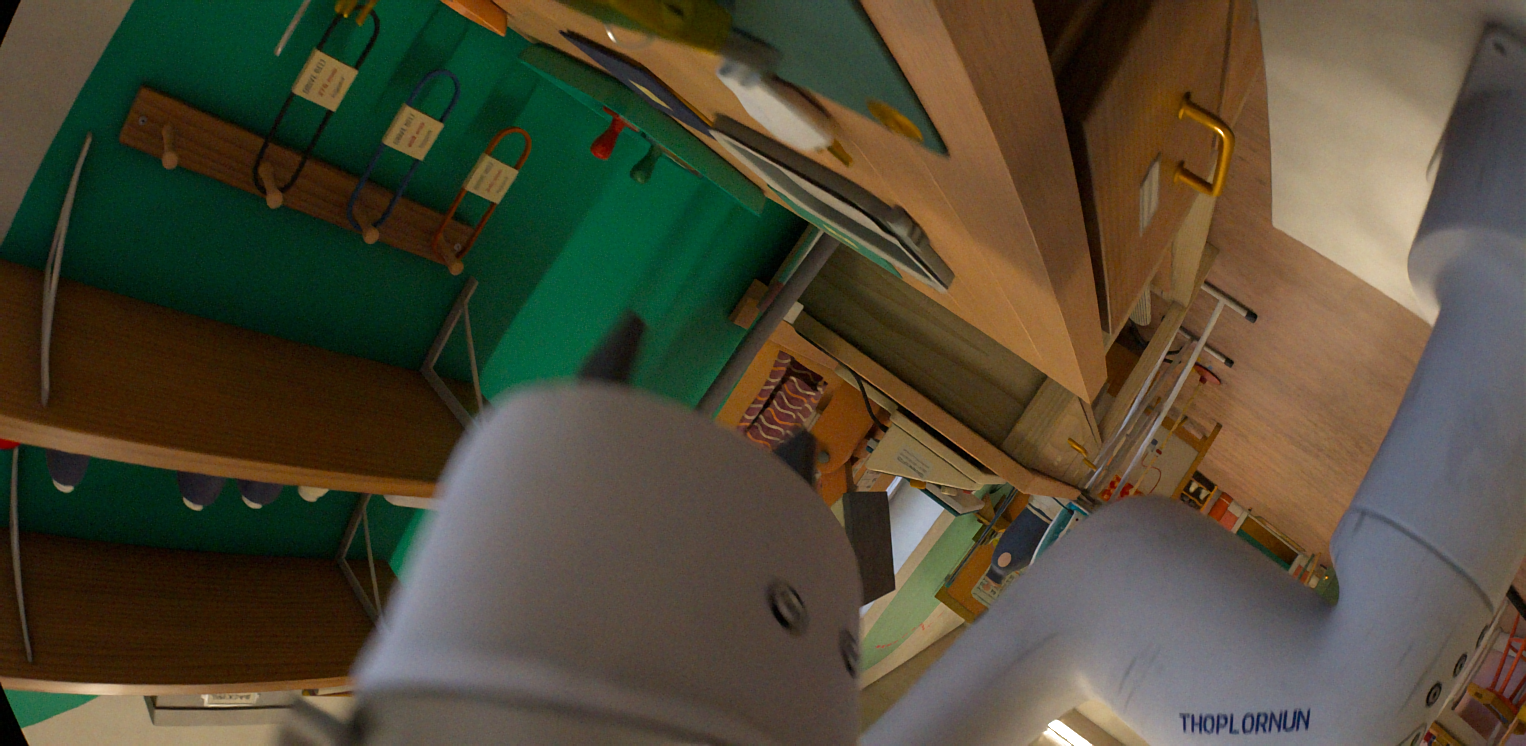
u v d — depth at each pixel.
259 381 0.557
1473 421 0.159
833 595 0.110
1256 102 1.219
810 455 0.148
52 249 0.382
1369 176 0.298
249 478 0.467
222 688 0.545
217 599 0.632
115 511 0.548
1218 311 2.358
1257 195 1.555
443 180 0.721
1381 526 0.178
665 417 0.109
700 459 0.106
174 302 0.530
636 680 0.077
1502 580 0.143
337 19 0.484
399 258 0.730
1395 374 1.704
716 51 0.194
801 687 0.093
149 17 0.376
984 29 0.145
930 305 1.153
